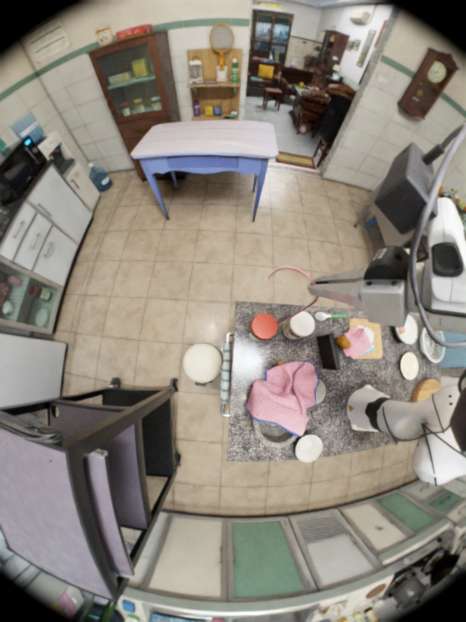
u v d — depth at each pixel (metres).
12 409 0.449
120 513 0.532
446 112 0.671
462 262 0.078
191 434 1.230
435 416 0.263
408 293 0.138
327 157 1.809
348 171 1.830
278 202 1.844
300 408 0.476
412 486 0.981
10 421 0.304
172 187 1.869
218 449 1.207
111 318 1.442
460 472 0.157
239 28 0.564
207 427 1.249
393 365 0.608
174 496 1.081
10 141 0.671
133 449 0.629
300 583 0.422
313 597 0.310
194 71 0.886
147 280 1.545
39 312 1.309
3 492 0.218
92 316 1.440
